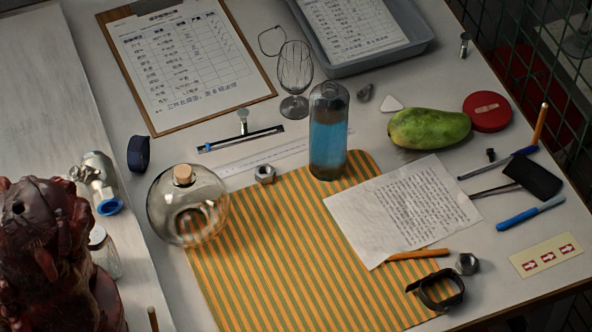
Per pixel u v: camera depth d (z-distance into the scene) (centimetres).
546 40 186.8
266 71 178.4
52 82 169.9
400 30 183.6
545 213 160.0
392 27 184.1
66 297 122.4
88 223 117.2
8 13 187.4
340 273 153.3
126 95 175.2
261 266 154.1
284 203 161.1
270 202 161.2
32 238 113.3
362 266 154.0
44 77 170.6
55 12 179.9
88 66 179.4
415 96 174.8
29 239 113.2
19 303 121.1
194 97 174.4
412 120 163.7
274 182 163.6
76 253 117.6
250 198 161.7
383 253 154.7
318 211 160.1
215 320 148.5
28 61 172.8
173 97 174.4
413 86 176.2
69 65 172.2
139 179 164.4
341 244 156.4
